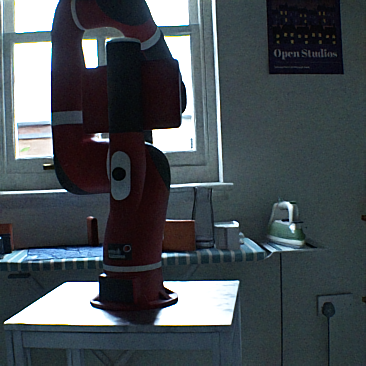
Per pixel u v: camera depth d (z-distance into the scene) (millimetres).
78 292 1577
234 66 2394
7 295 2374
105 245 1429
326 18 2407
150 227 1414
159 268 1441
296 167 2424
